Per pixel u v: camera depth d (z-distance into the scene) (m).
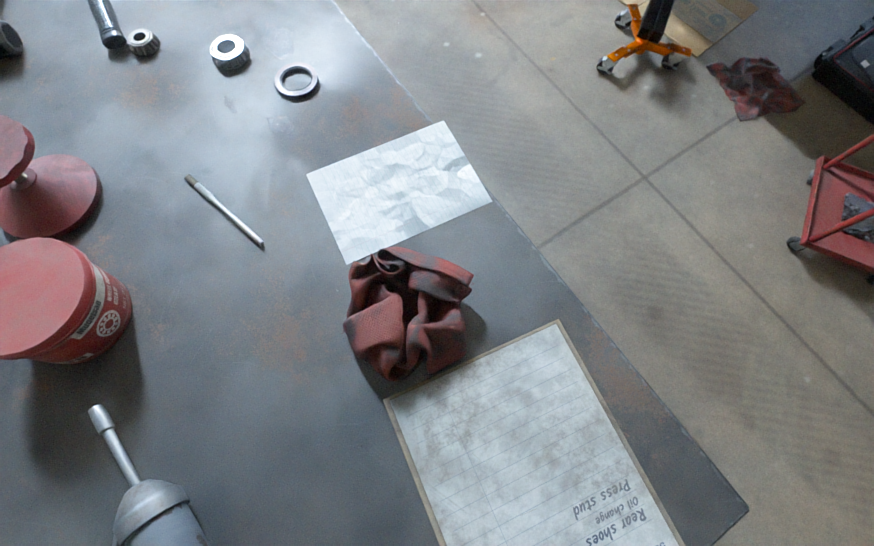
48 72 0.661
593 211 1.625
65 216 0.558
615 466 0.480
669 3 1.674
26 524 0.453
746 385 1.412
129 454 0.479
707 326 1.479
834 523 1.277
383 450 0.486
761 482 1.312
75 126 0.628
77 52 0.676
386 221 0.584
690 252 1.574
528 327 0.538
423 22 1.942
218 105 0.646
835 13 2.014
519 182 1.662
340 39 0.696
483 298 0.549
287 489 0.470
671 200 1.648
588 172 1.684
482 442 0.486
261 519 0.459
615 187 1.663
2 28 0.640
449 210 0.592
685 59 1.897
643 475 0.479
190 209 0.585
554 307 0.547
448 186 0.605
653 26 1.648
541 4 1.996
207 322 0.532
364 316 0.491
